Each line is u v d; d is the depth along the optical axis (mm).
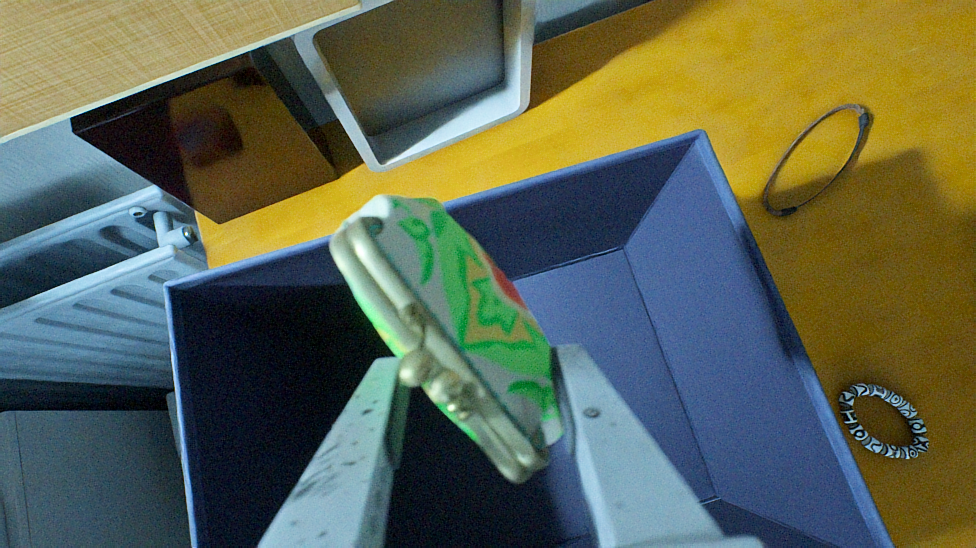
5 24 292
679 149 369
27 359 703
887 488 522
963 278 575
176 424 947
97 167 648
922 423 525
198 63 364
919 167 614
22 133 361
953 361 552
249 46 367
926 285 575
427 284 136
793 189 616
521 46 538
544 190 371
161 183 531
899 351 558
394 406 130
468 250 160
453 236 159
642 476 101
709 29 684
